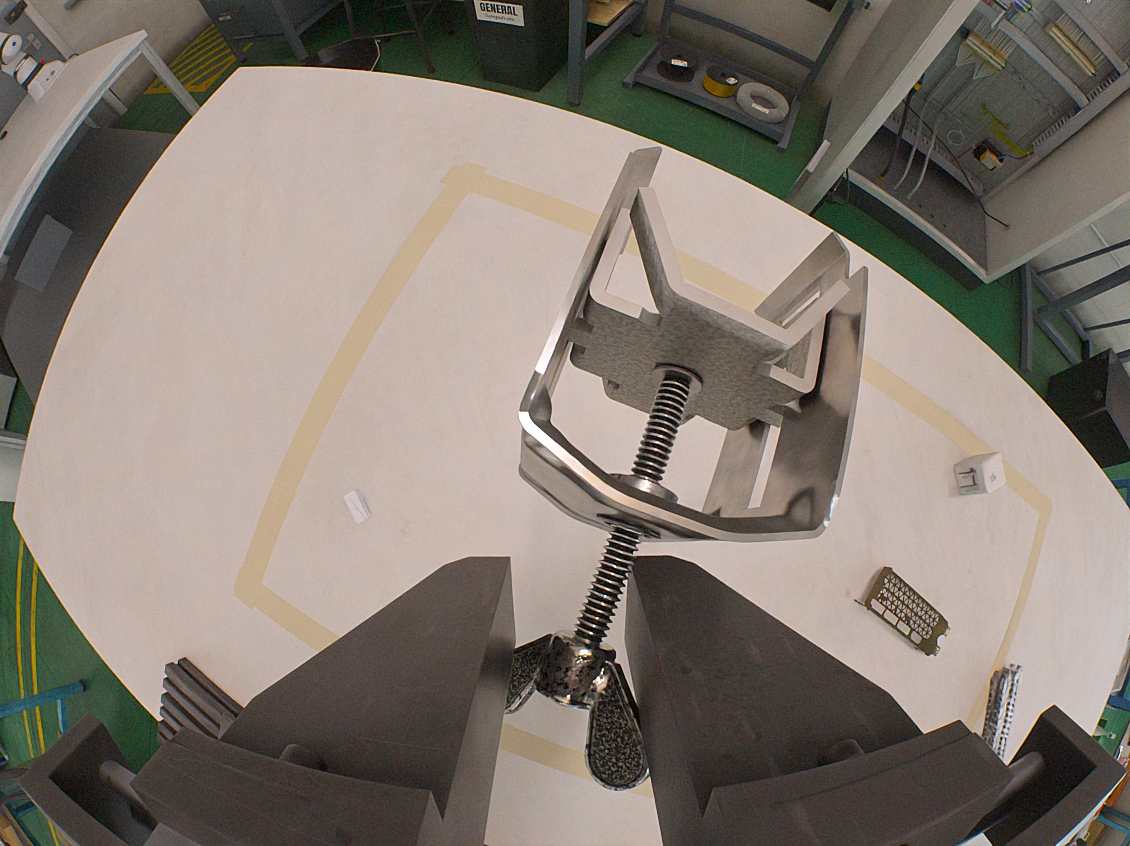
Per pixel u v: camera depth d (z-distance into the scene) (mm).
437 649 68
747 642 69
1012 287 1266
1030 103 658
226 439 309
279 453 309
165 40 1221
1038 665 297
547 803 279
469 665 64
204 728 250
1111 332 1127
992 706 285
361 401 316
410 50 1317
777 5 988
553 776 283
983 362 340
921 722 291
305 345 321
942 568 311
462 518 308
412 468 311
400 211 338
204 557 294
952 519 317
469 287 330
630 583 101
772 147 1280
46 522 284
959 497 320
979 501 320
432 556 303
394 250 333
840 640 302
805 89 1222
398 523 306
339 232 335
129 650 275
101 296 323
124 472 300
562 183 345
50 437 298
